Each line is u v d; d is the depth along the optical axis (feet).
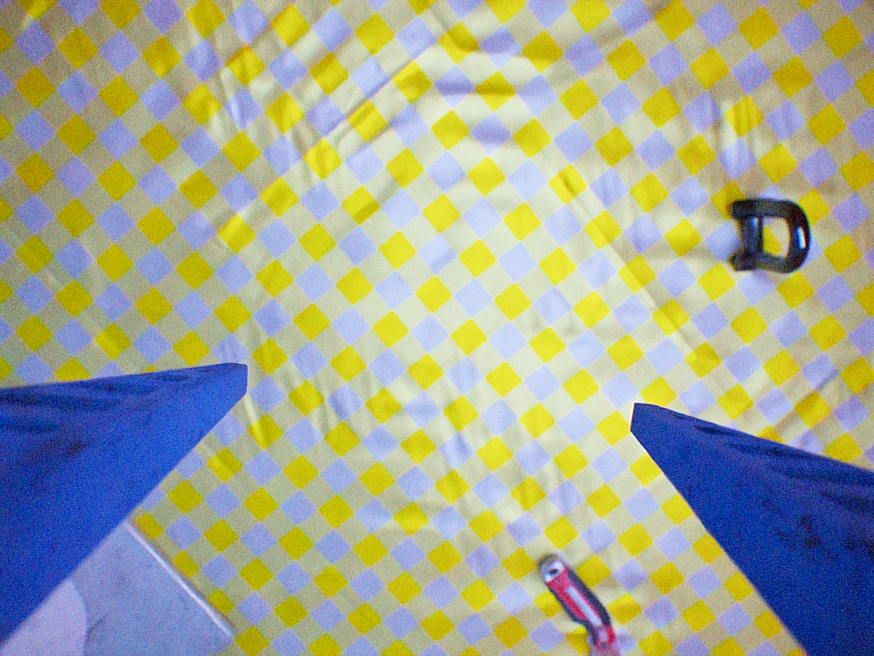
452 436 1.978
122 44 1.809
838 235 1.880
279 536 2.030
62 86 1.827
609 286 1.906
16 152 1.855
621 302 1.913
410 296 1.913
